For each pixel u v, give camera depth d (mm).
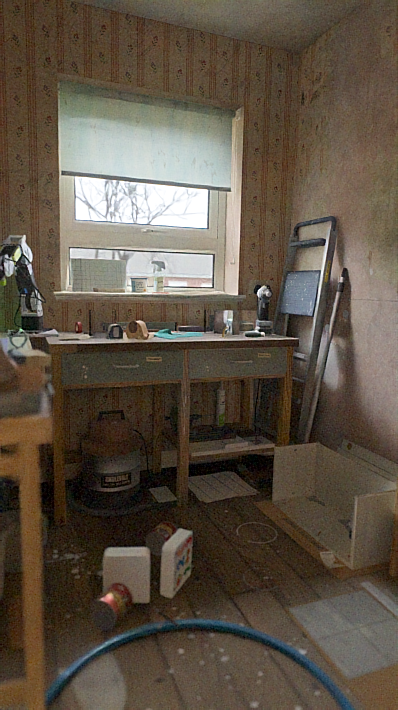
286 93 2739
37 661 963
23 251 2014
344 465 2179
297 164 2779
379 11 2139
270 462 2895
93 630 1454
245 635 1441
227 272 2929
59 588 1651
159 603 1584
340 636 1444
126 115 2517
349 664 1337
